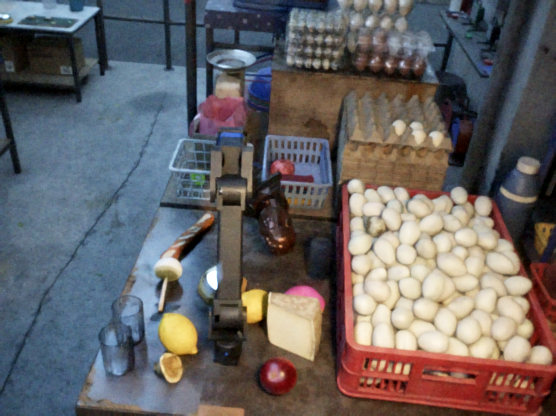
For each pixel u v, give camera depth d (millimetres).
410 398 1141
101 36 4752
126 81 4717
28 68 4454
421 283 1216
